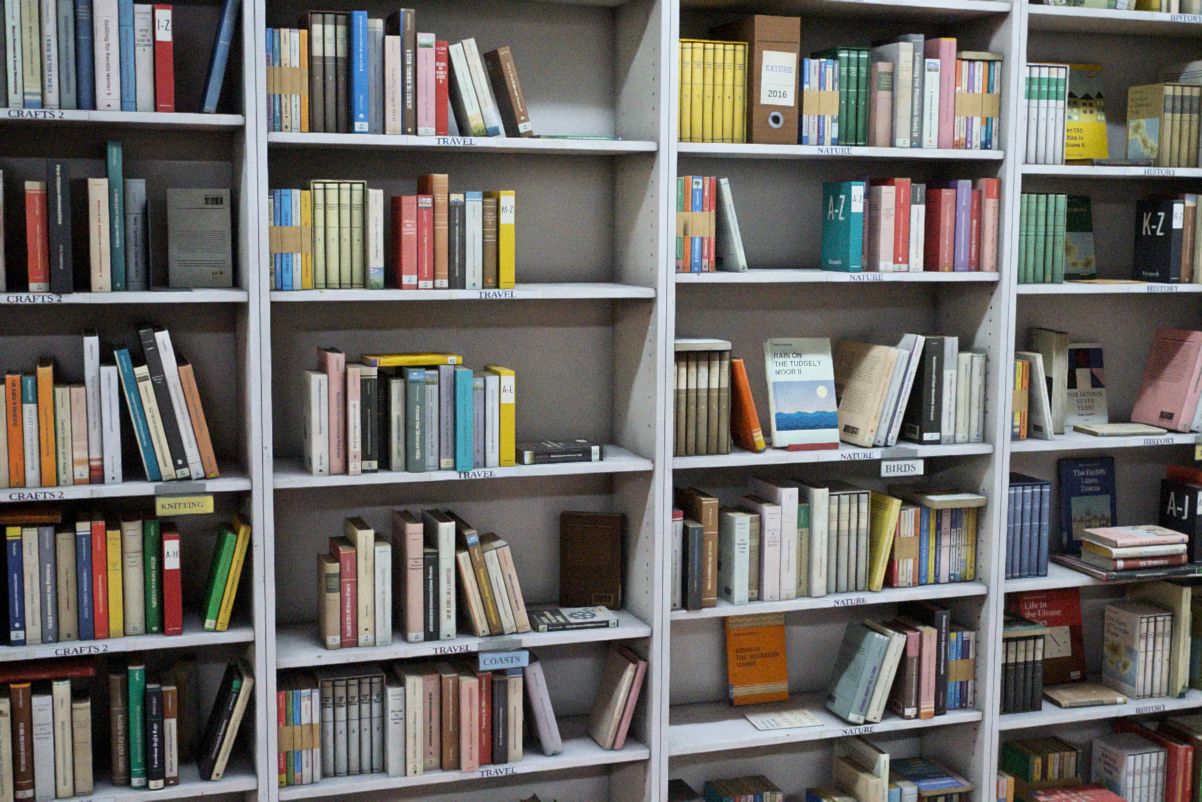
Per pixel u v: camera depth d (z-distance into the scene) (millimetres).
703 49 3087
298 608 3163
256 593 2857
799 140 3178
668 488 3108
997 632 3411
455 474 2967
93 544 2786
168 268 3000
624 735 3167
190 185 2996
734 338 3416
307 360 3110
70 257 2688
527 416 3278
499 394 3000
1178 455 3855
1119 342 3757
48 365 2793
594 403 3324
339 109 2854
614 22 3240
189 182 2994
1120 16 3343
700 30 3306
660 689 3155
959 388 3358
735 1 3133
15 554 2743
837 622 3586
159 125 2800
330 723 2985
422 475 2946
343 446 2906
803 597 3284
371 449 2927
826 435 3304
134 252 2771
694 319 3379
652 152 3053
